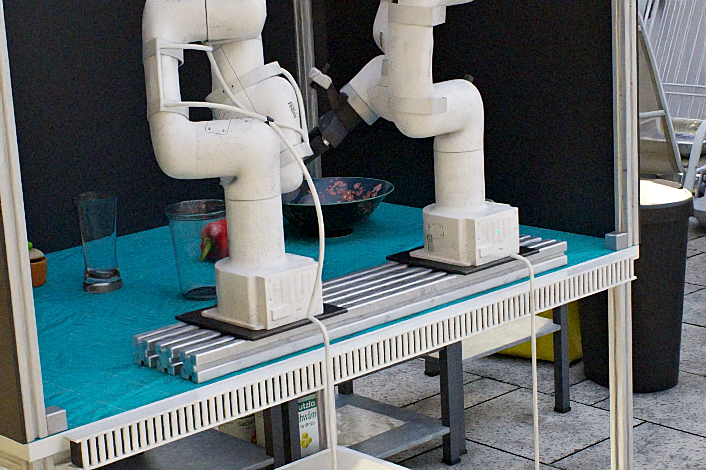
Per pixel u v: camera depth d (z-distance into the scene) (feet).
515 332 13.325
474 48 9.445
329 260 8.829
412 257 8.164
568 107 8.993
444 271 7.918
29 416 6.132
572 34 8.866
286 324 7.056
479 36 9.395
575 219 9.119
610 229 8.940
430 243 8.083
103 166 9.579
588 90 8.860
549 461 12.576
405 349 7.438
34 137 9.213
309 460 9.473
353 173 10.481
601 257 8.581
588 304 14.203
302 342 7.154
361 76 8.286
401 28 7.582
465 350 12.900
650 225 13.578
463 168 7.970
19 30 9.049
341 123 8.275
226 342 6.897
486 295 7.949
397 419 12.768
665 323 13.898
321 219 6.947
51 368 7.101
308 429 11.928
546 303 8.143
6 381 6.128
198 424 6.609
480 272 7.953
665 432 13.069
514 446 12.943
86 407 6.536
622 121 8.602
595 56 8.775
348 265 8.691
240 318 7.068
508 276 8.111
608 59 8.712
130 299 8.225
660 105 16.942
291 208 9.175
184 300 8.145
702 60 21.237
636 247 8.795
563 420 13.483
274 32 10.387
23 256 6.017
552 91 9.058
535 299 8.081
